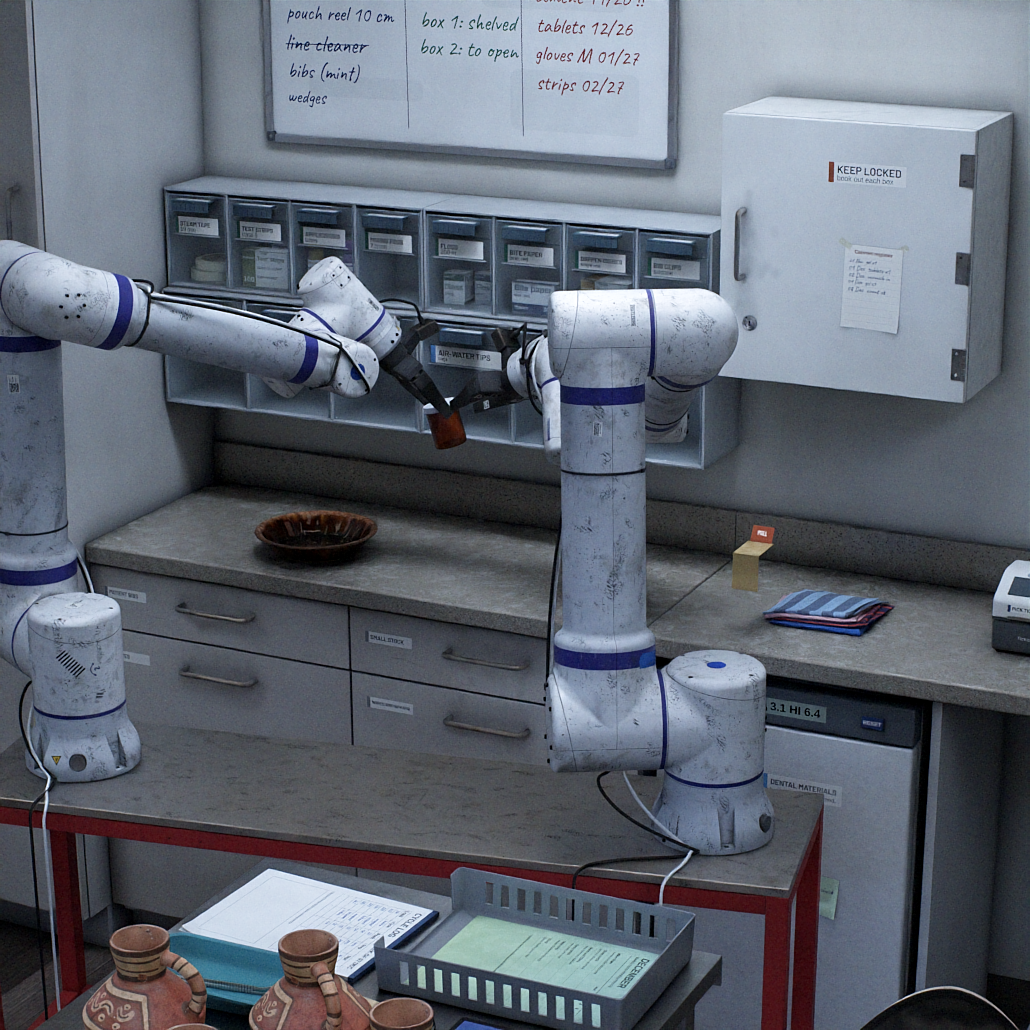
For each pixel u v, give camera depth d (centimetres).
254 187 486.9
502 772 408.2
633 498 368.2
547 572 461.5
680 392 387.4
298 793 400.2
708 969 312.0
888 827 418.9
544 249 454.0
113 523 488.9
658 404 398.3
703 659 379.7
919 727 414.2
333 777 406.5
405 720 458.7
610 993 305.0
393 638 454.6
